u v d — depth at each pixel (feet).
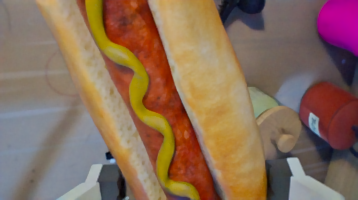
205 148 0.507
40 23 1.426
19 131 1.569
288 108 1.682
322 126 1.925
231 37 1.755
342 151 2.283
